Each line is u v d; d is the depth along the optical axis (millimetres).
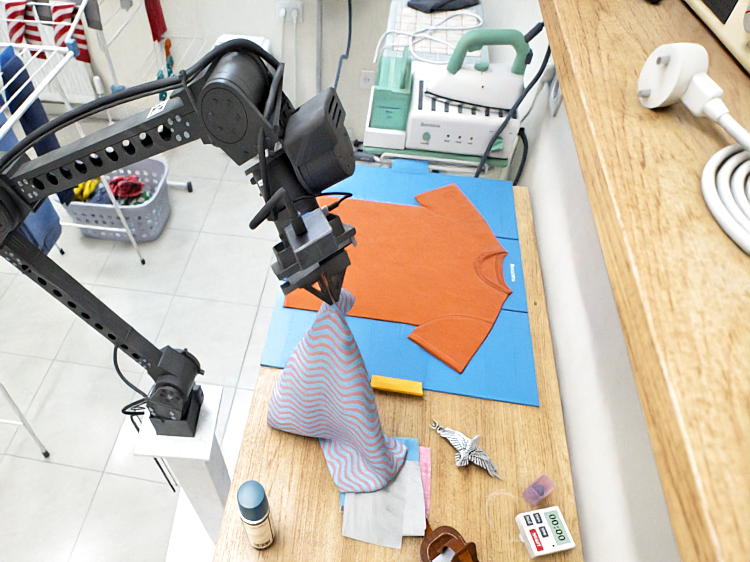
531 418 839
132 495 1728
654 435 224
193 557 1600
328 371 643
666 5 439
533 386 869
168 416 942
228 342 2094
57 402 1937
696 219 279
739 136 297
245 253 2390
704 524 187
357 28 2436
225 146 459
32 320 2169
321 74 2642
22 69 1516
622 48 394
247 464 796
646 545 596
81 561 1606
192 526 1655
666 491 211
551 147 1096
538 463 794
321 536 733
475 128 1179
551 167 1080
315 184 477
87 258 2381
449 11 1733
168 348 866
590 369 792
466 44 1102
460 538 714
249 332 2122
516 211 1135
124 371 2016
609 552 674
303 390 703
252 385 1975
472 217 1110
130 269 2337
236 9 2461
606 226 294
